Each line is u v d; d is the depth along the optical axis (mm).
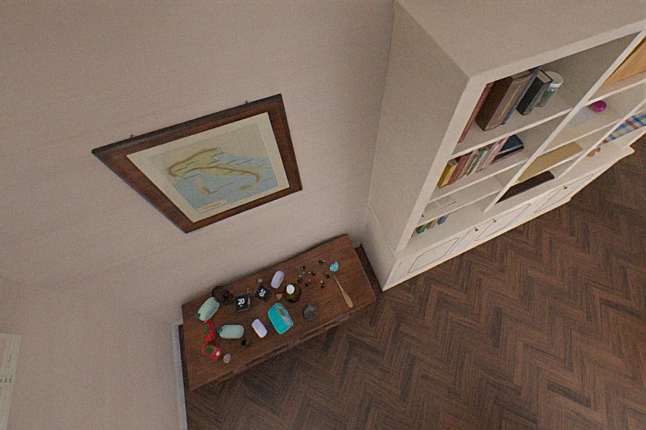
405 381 2060
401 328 2237
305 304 1896
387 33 977
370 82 1119
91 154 874
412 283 2412
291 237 1896
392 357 2137
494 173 1378
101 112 791
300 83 988
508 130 1086
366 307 2181
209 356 1687
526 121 1109
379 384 2051
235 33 776
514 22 805
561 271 2459
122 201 1066
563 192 2378
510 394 2019
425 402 1997
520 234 2634
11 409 993
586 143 1766
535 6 848
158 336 1974
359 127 1304
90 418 1274
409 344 2180
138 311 1810
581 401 1997
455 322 2257
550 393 2021
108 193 1012
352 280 1975
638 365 2106
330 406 1987
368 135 1379
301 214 1710
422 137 1009
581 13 828
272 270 2012
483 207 1870
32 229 997
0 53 613
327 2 814
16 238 998
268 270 2012
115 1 625
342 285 1958
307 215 1751
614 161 2242
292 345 2060
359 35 938
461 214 1897
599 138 1689
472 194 1621
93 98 756
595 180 2932
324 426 1932
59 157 840
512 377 2070
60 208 978
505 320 2264
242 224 1527
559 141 1473
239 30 775
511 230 2654
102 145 866
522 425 1932
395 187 1399
